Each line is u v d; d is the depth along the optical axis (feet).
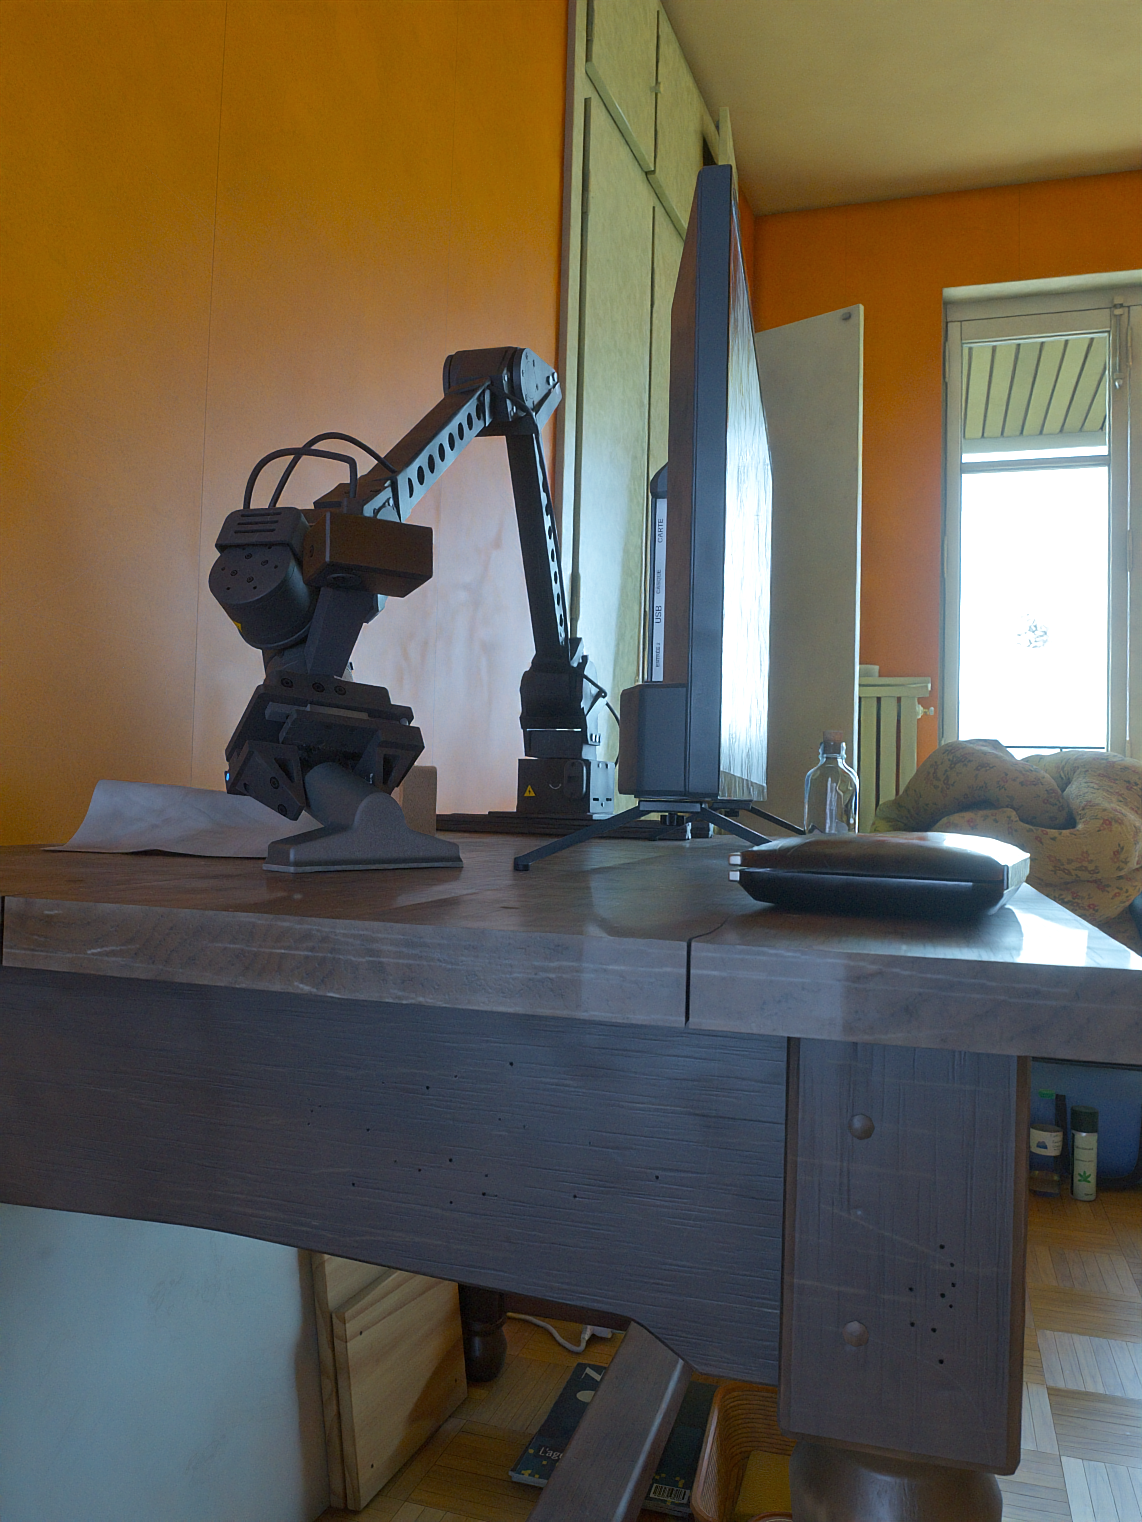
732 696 2.411
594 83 7.414
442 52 5.443
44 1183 1.601
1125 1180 7.661
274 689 2.255
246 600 2.279
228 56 3.947
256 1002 1.510
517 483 4.100
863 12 8.908
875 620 11.614
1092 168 10.991
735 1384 4.481
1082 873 8.265
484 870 2.242
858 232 11.818
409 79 5.148
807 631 10.295
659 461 8.670
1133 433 11.260
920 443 11.540
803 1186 1.254
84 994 1.593
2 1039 1.632
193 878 1.840
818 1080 1.254
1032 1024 1.088
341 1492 4.048
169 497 3.719
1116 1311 5.833
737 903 1.659
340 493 2.732
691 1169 1.331
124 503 3.528
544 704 4.456
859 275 11.798
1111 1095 7.801
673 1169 1.337
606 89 7.475
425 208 5.313
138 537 3.588
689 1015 1.227
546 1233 1.380
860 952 1.140
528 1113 1.392
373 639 4.940
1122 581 11.243
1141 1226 7.053
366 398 4.854
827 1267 1.243
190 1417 3.469
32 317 3.173
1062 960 1.114
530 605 4.326
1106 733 11.279
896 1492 1.237
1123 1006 1.065
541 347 6.660
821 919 1.459
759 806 10.556
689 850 3.388
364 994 1.298
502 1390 4.929
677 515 2.225
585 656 4.448
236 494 4.044
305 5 4.373
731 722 2.397
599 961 1.218
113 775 3.503
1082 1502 4.185
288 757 2.272
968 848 1.507
